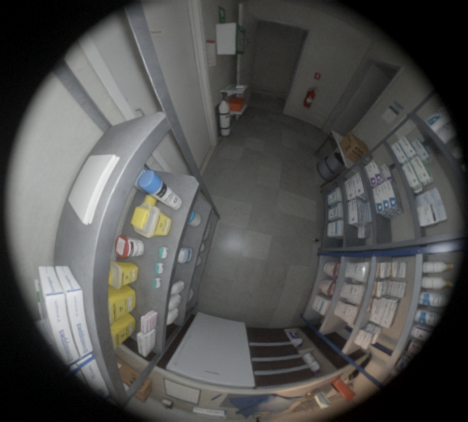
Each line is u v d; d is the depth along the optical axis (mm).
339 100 1139
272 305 1008
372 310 238
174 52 250
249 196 1404
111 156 132
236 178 1475
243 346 515
